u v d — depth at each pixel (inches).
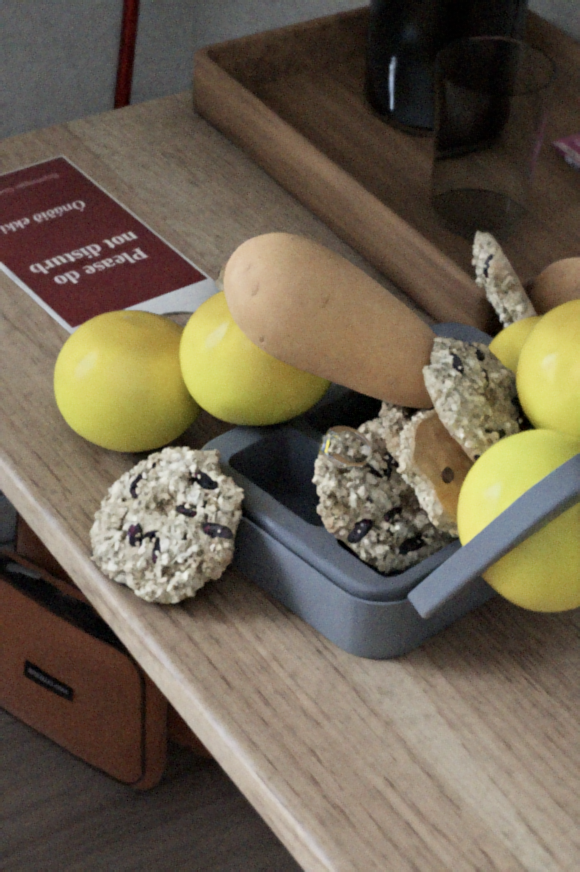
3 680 71.08
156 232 45.89
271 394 36.76
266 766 33.71
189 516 36.36
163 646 35.75
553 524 31.76
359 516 35.72
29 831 70.07
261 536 36.31
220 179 47.76
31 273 44.26
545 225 46.57
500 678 35.56
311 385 37.05
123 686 66.97
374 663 35.68
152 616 36.31
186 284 44.23
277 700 34.88
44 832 70.06
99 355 38.20
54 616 67.88
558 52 51.00
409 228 43.62
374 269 45.18
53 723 70.30
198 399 37.52
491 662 35.85
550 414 34.18
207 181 47.66
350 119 49.83
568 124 50.17
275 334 34.75
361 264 45.31
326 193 45.84
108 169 47.85
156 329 38.57
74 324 42.89
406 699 35.05
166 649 35.69
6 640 69.71
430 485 34.07
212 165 48.23
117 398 38.04
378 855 32.37
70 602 67.68
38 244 45.14
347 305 34.76
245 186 47.58
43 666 69.08
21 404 40.82
